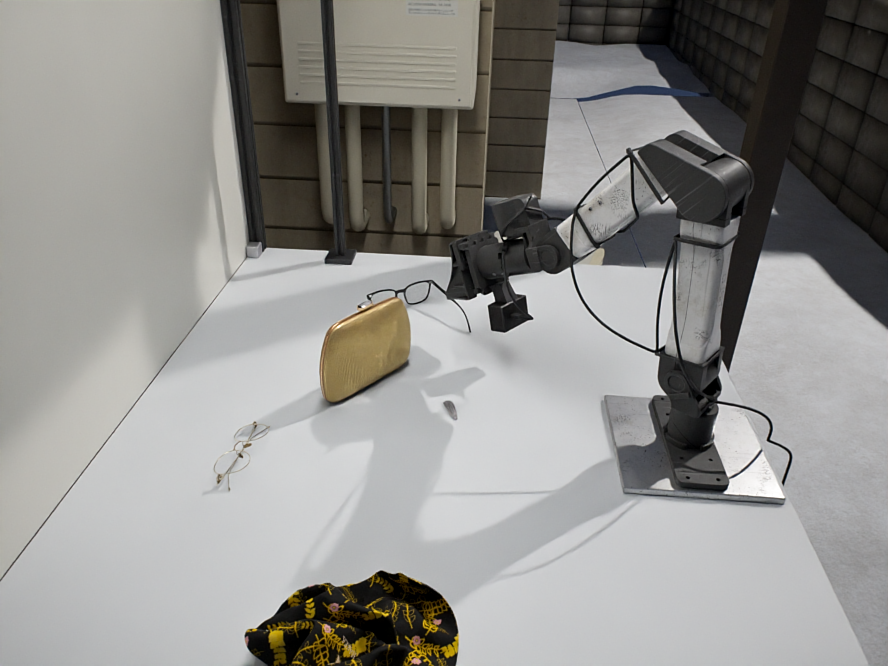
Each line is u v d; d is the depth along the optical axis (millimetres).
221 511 913
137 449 1014
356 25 1656
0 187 776
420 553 860
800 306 3014
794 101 1766
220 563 841
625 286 1497
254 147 1505
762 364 2676
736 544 883
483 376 1193
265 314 1360
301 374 1187
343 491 949
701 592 819
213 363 1210
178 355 1229
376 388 1157
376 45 1672
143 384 1132
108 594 799
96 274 977
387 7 1632
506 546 873
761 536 896
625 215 946
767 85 1758
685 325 943
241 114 1459
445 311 1386
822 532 1957
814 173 4436
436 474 982
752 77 5585
